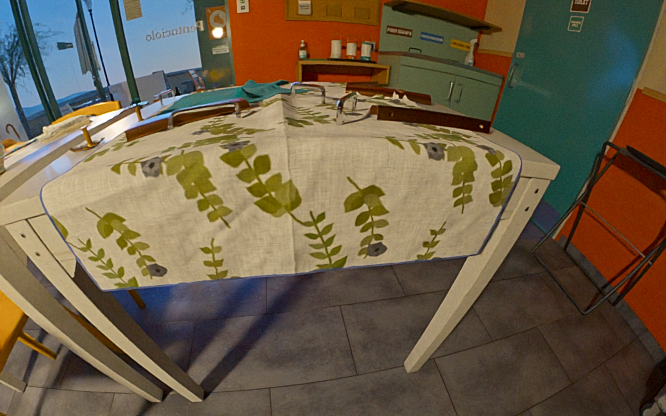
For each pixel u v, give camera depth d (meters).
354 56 1.544
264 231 0.267
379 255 0.325
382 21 1.490
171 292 1.024
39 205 0.186
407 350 0.867
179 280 0.298
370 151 0.226
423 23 1.506
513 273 1.161
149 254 0.260
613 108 0.775
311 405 0.726
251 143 0.216
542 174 0.276
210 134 0.259
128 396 0.684
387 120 0.312
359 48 1.657
